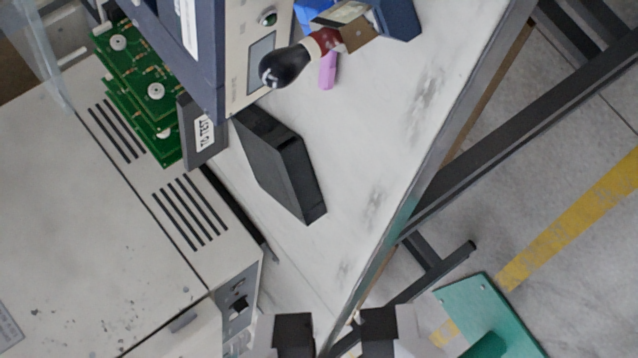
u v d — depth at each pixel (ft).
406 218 3.247
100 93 5.085
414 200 3.028
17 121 4.968
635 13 5.767
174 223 4.838
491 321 10.683
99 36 3.865
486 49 1.991
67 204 4.819
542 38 6.728
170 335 4.626
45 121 4.986
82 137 4.973
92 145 4.962
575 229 7.931
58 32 5.345
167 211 4.859
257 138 3.485
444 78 2.218
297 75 2.092
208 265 4.774
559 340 9.539
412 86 2.387
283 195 3.653
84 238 4.758
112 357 4.543
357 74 2.638
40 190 4.833
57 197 4.828
